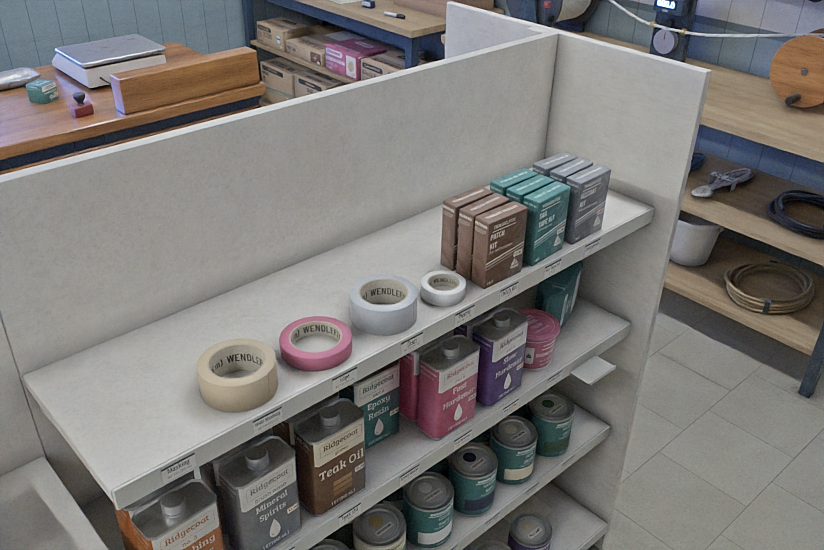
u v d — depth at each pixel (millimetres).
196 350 1226
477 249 1361
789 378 2897
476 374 1483
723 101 2818
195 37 4528
